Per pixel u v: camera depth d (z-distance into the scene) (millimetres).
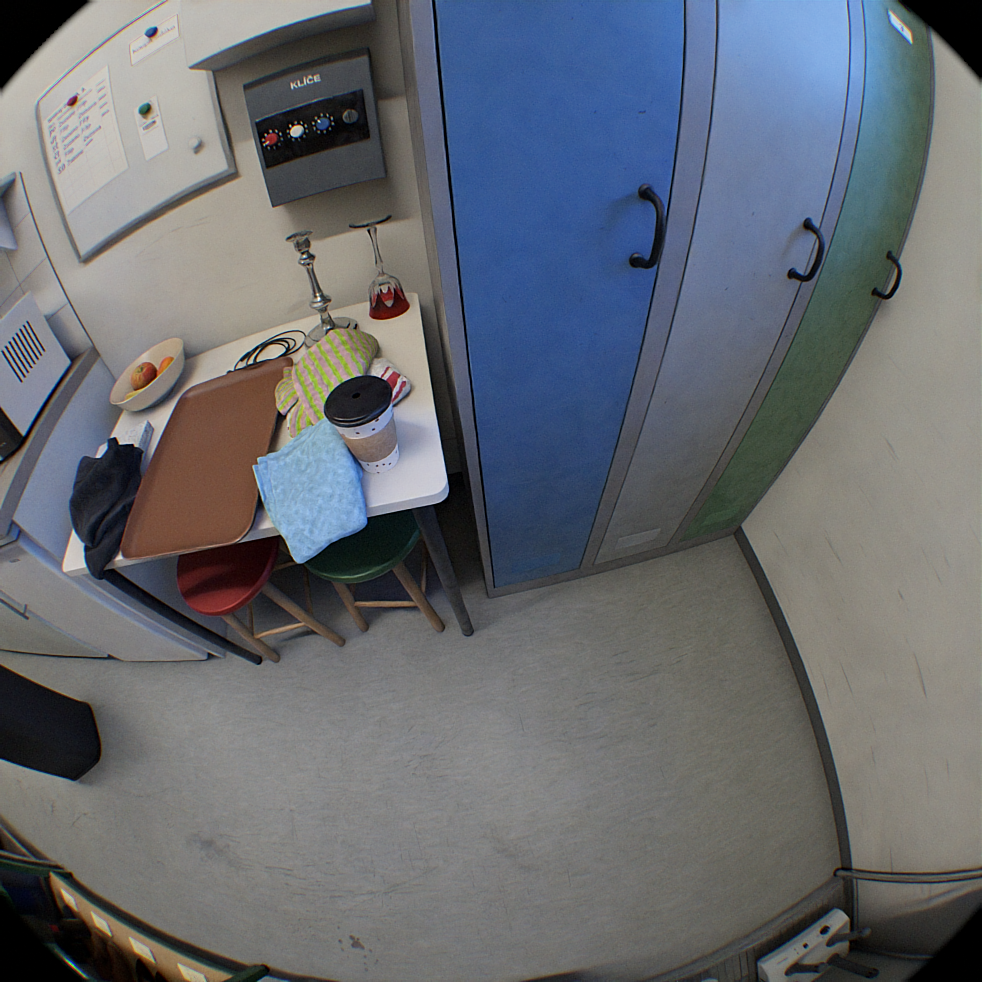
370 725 958
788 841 628
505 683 1024
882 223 334
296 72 327
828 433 752
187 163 412
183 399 633
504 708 984
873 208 315
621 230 376
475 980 481
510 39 187
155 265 555
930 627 456
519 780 866
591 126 271
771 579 1060
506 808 821
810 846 591
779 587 1022
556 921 607
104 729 824
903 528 549
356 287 777
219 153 428
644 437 696
